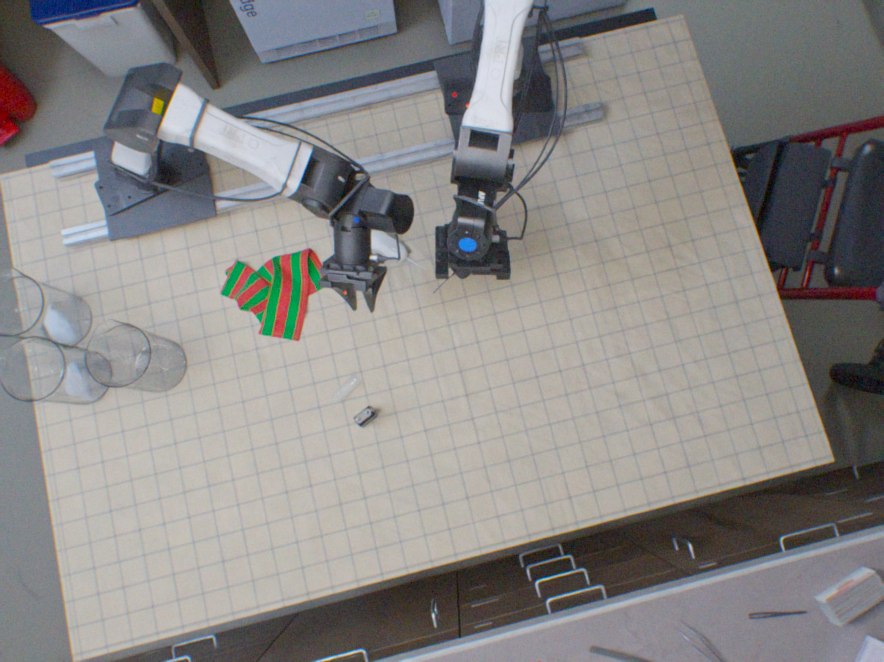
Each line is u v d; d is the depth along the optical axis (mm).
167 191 1249
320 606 1832
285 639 1559
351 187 968
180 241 1271
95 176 1293
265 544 1182
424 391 1225
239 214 1280
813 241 1603
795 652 1101
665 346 1237
